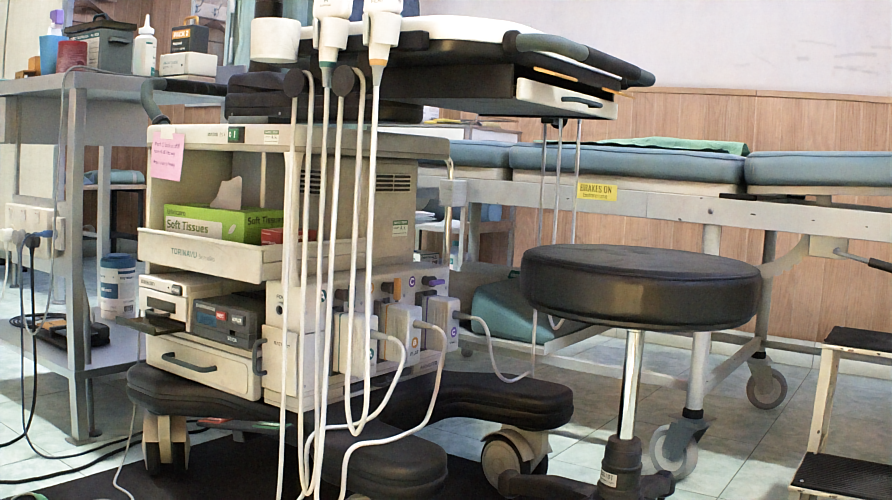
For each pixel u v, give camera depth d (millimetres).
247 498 1453
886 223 1367
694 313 983
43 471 1465
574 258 1074
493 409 1490
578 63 1196
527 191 1799
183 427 1488
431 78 1131
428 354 1581
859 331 1352
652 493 1274
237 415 1372
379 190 1529
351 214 1510
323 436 1100
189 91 1629
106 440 1681
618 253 1157
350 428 1080
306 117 1444
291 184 1121
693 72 2911
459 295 2126
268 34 1075
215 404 1400
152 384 1398
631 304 987
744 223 1527
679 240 2980
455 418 2050
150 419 1482
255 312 1306
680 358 2826
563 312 1050
